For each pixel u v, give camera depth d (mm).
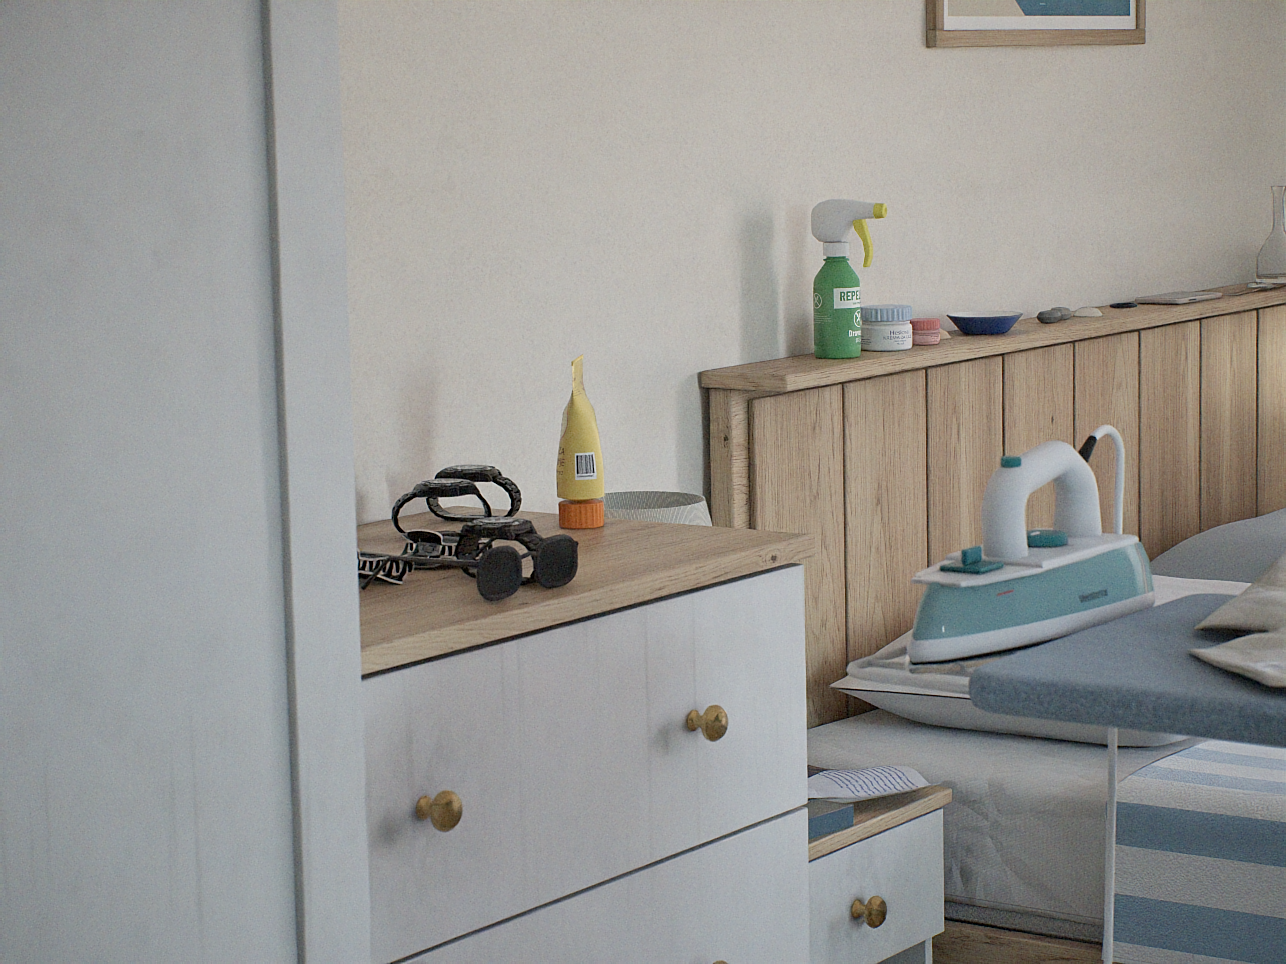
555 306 3349
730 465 3572
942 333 3907
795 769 2969
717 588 2841
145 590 2025
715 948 2872
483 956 2584
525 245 3300
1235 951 3261
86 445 1974
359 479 3099
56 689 1964
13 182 1910
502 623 2568
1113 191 4414
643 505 3339
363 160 3076
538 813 2635
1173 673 2104
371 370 3105
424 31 3142
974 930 3456
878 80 3871
